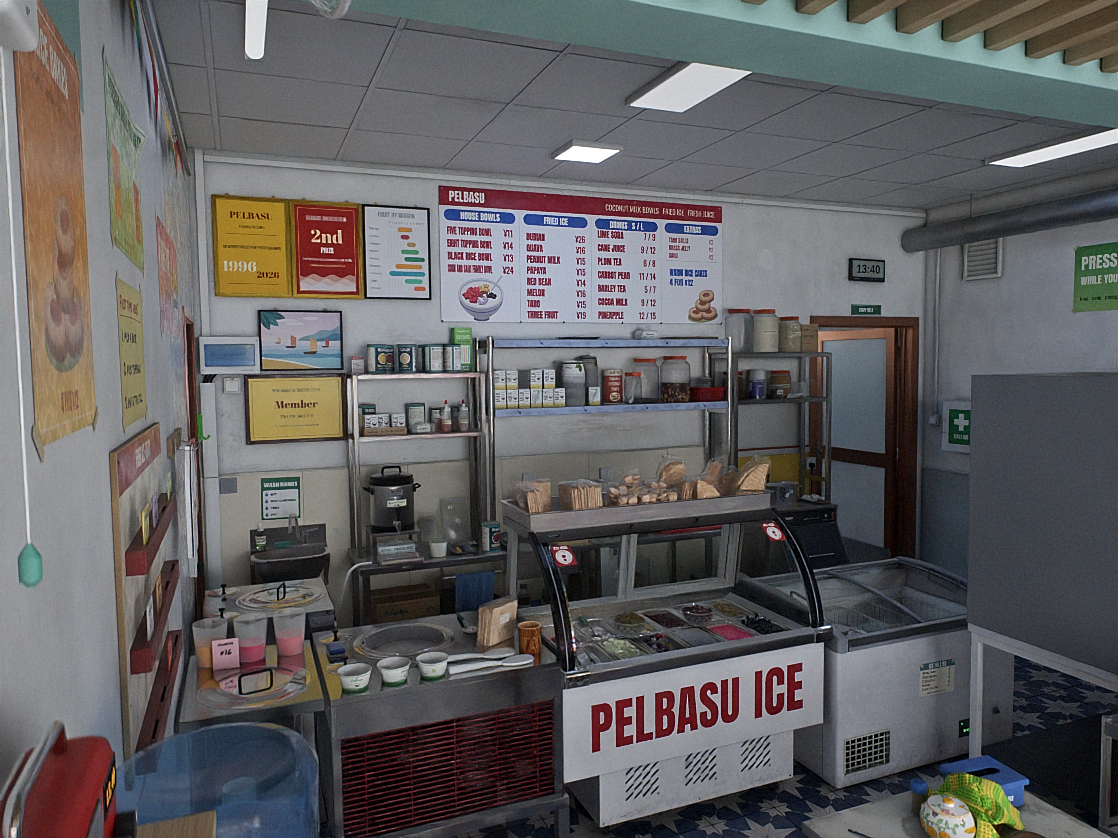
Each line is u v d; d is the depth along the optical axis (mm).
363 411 4454
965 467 5896
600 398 5157
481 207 4774
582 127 3886
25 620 823
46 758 608
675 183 5140
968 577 3119
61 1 1120
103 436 1326
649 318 5255
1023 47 2052
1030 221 5078
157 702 1663
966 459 5885
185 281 3605
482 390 4535
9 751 752
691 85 3219
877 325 6022
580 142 4094
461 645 2932
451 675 2651
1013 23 1920
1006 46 1982
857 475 6712
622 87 3325
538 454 5011
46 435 935
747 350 5578
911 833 1780
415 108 3563
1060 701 4113
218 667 2684
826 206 5756
